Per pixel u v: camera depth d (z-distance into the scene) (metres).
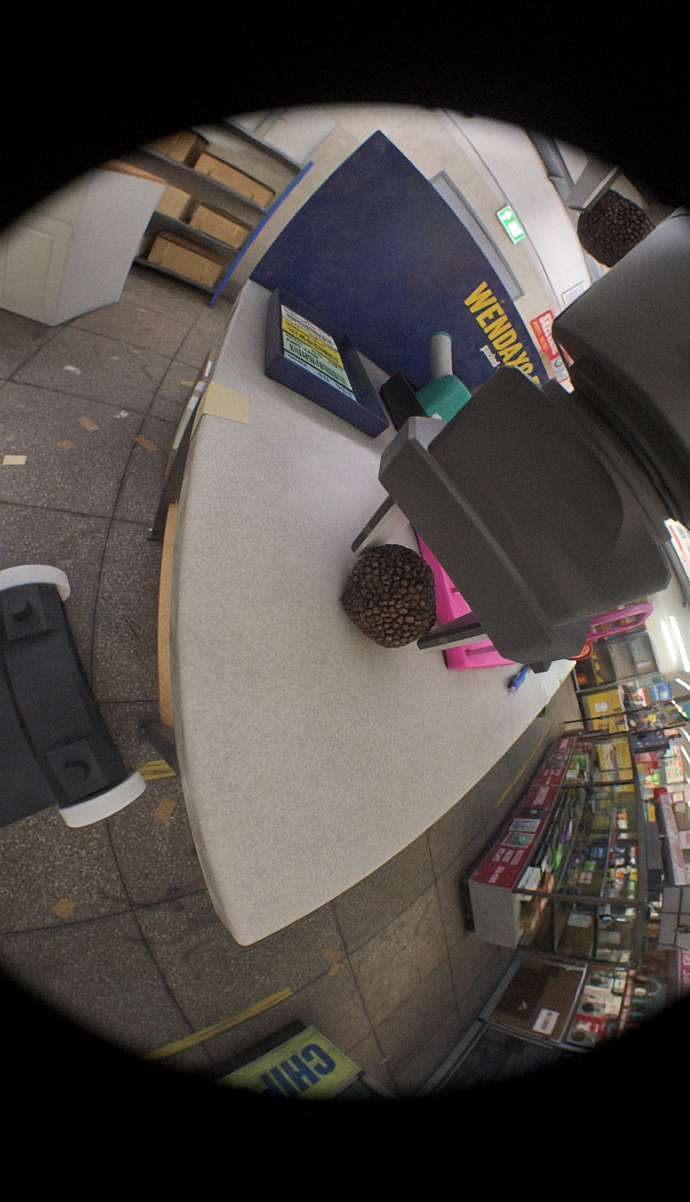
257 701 0.107
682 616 4.141
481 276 0.293
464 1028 0.594
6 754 0.289
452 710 0.200
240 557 0.125
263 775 0.096
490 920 0.920
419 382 0.524
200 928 0.440
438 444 0.085
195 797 0.079
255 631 0.118
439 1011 0.616
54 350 0.616
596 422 0.051
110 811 0.367
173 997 0.268
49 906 0.252
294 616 0.135
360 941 0.673
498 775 1.757
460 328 0.399
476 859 1.270
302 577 0.147
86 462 0.690
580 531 0.066
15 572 0.379
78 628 0.579
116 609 0.666
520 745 2.197
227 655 0.106
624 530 0.056
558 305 1.875
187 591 0.103
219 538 0.121
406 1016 0.536
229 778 0.088
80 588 0.609
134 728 0.597
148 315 1.016
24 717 0.329
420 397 0.338
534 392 0.057
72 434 0.664
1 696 0.319
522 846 1.230
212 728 0.091
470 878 1.085
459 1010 0.666
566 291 1.682
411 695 0.174
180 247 0.942
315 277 0.289
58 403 0.631
